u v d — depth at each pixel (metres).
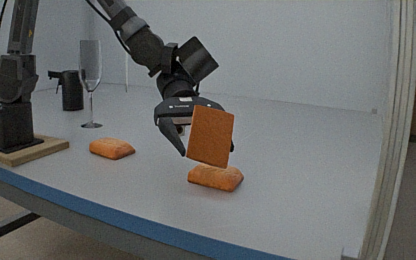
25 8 0.619
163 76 0.663
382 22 1.157
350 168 0.675
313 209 0.507
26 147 0.680
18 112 0.665
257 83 1.417
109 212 0.499
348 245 0.410
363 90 1.240
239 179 0.584
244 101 1.348
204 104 0.617
